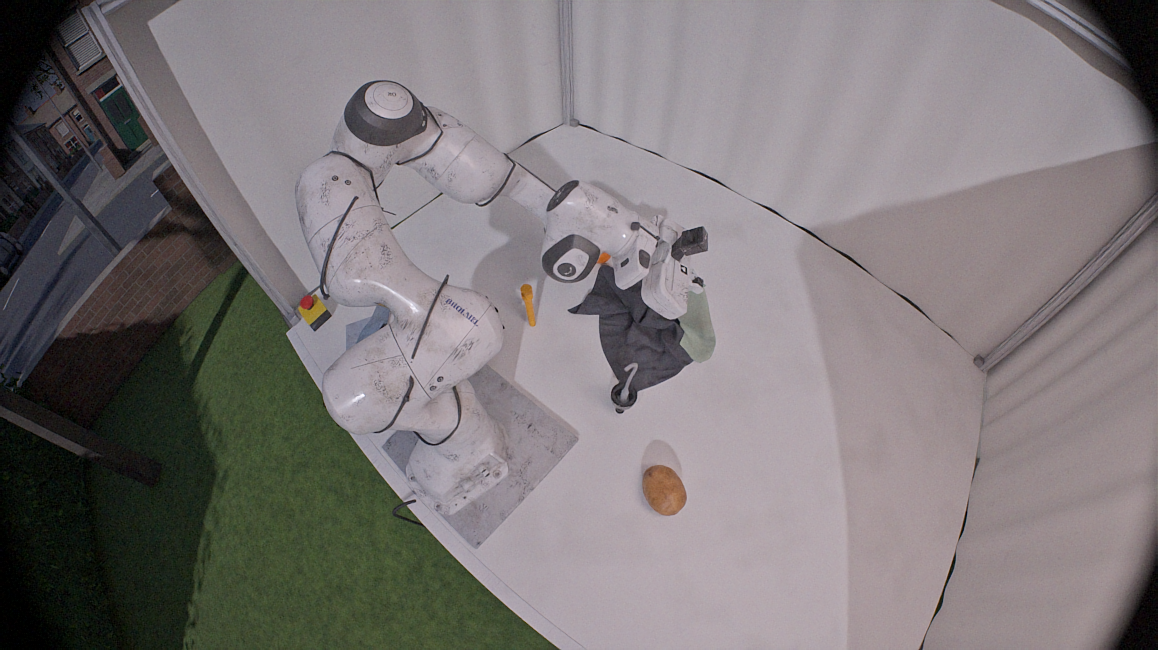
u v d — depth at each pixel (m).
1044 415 0.486
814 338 0.899
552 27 1.079
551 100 1.322
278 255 0.848
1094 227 0.365
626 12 0.948
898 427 0.759
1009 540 0.421
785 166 1.025
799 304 0.956
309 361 0.878
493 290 0.981
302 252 0.904
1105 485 0.243
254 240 0.760
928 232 0.788
